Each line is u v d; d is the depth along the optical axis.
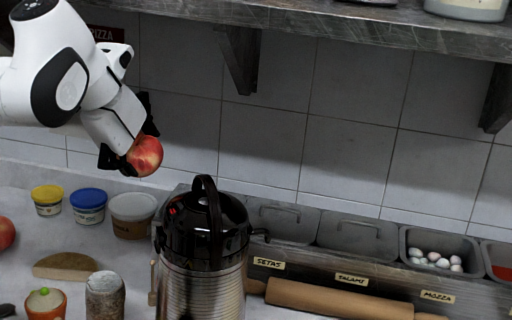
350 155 1.302
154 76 1.321
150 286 1.207
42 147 1.472
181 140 1.378
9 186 1.522
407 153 1.272
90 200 1.367
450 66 1.172
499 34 0.853
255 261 1.224
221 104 1.316
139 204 1.351
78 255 1.237
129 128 0.954
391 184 1.312
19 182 1.507
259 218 1.269
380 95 1.228
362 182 1.325
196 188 0.971
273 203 1.334
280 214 1.292
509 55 0.853
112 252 1.301
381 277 1.175
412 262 1.174
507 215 1.284
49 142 1.461
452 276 1.149
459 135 1.229
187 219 0.867
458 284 1.144
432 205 1.312
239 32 1.056
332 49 1.208
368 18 0.875
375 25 0.875
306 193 1.369
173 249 0.878
